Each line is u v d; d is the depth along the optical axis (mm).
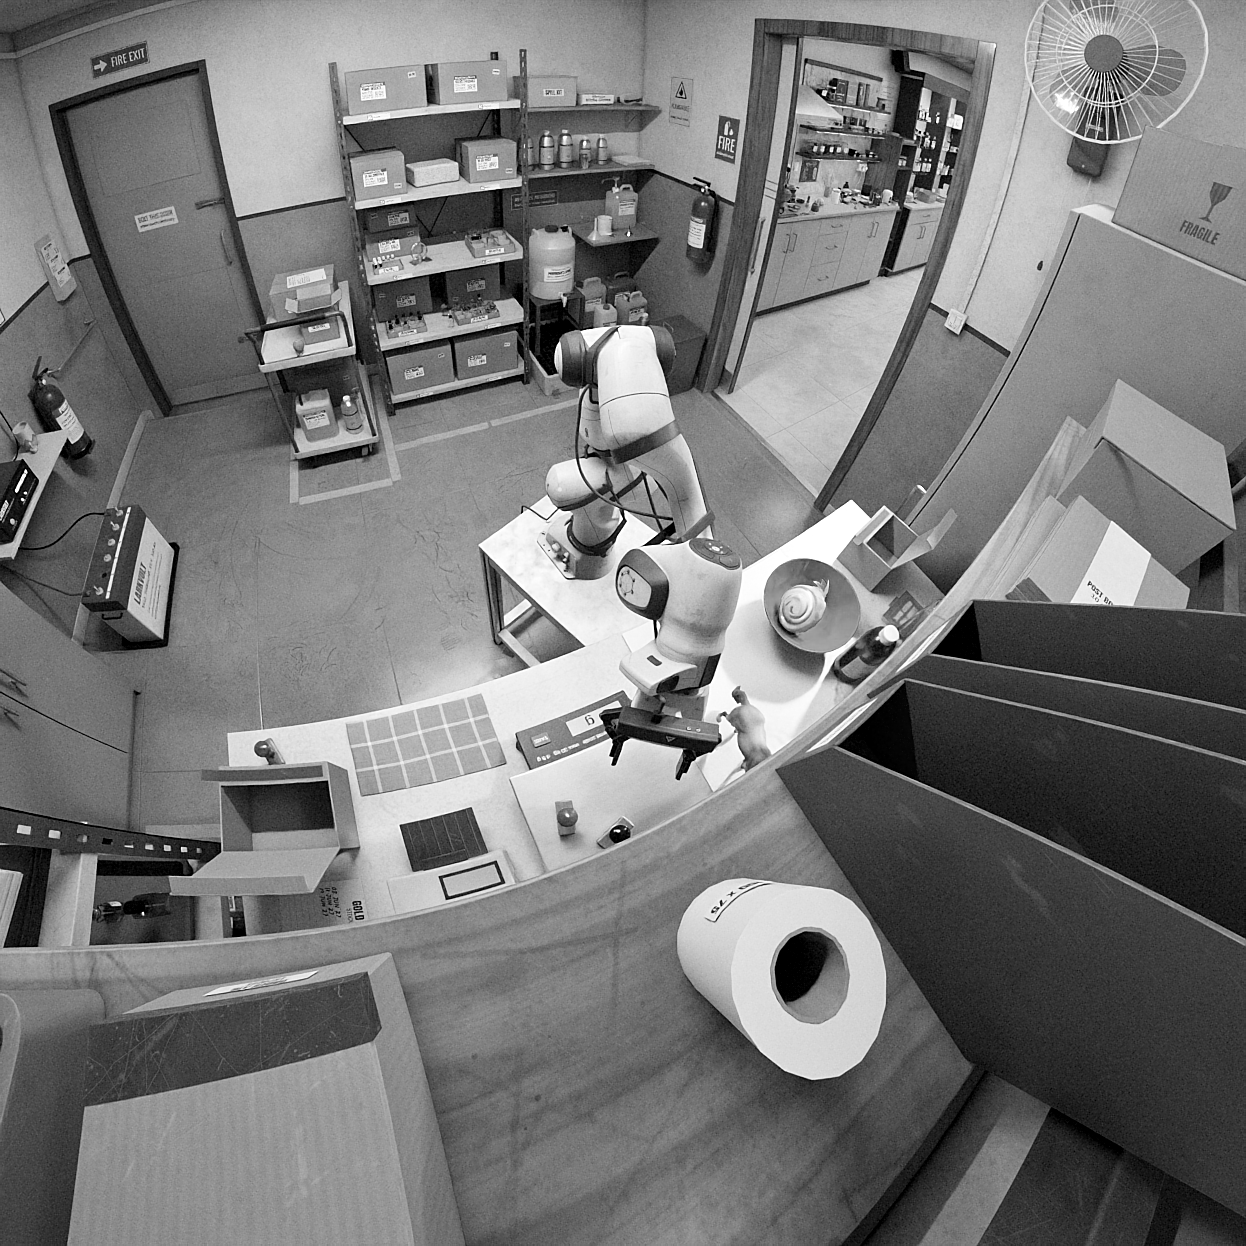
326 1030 73
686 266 2761
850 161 3705
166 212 2208
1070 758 87
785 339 3303
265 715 1251
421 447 2520
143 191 2100
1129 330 389
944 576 786
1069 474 368
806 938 99
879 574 781
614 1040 89
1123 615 119
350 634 1590
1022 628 188
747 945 94
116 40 1611
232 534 1964
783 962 101
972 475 733
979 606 229
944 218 1202
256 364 2854
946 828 97
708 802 221
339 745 626
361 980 97
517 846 480
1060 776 88
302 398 2248
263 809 491
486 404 2822
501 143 2218
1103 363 440
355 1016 80
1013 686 144
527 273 2580
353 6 1992
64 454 1670
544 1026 99
